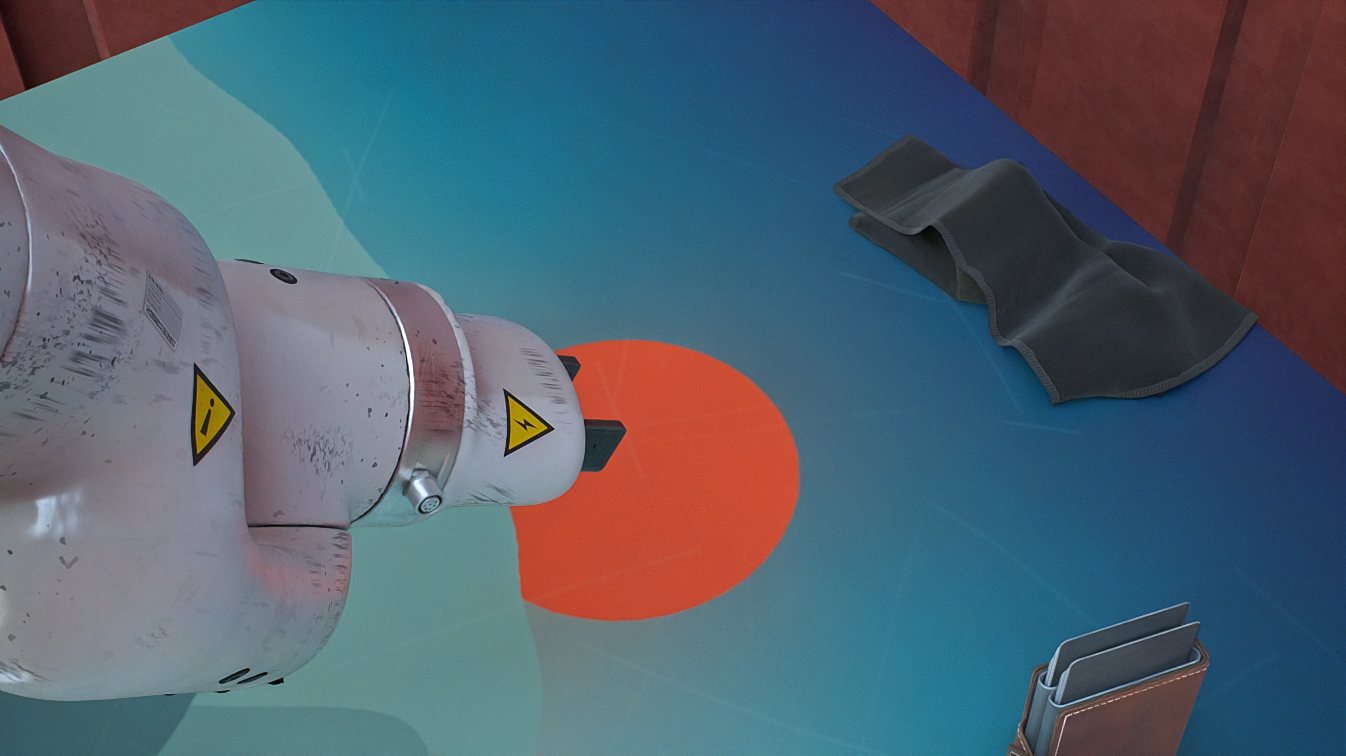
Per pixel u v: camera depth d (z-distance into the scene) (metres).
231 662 0.469
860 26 1.007
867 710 0.733
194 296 0.438
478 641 0.757
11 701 0.743
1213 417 0.826
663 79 0.981
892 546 0.784
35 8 1.365
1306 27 1.089
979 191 0.866
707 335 0.863
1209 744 0.721
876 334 0.862
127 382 0.408
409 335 0.560
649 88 0.977
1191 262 1.273
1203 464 0.809
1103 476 0.806
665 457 0.817
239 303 0.523
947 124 0.954
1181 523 0.789
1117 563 0.776
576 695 0.740
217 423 0.443
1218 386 0.838
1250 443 0.816
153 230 0.429
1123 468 0.809
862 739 0.725
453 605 0.769
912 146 0.928
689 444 0.821
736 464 0.814
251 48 1.003
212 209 0.923
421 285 0.590
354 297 0.557
